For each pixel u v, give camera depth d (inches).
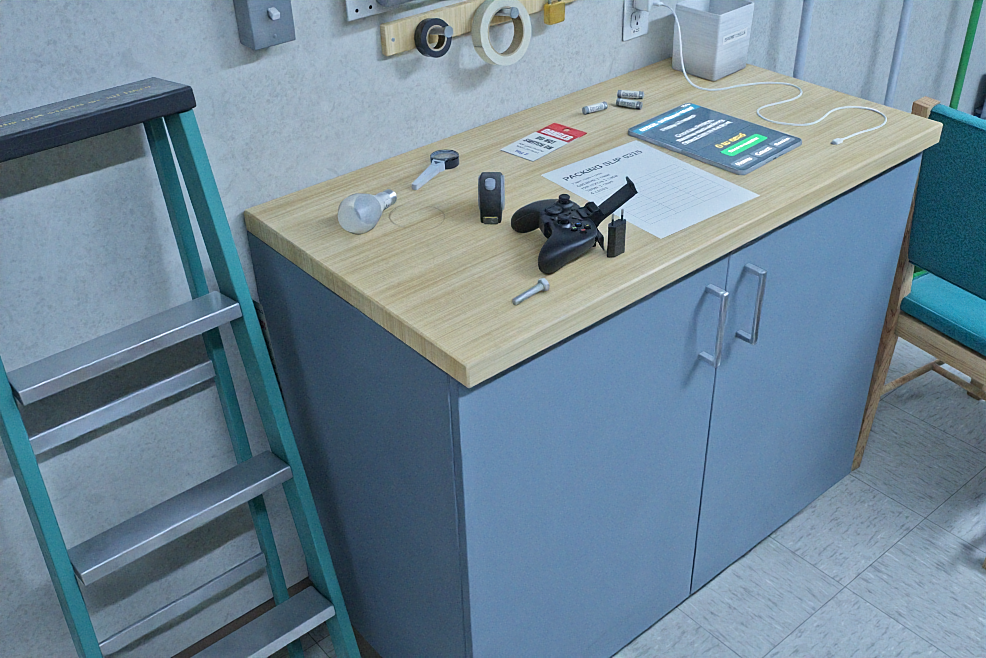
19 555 64.75
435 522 59.99
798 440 81.38
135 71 56.60
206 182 56.11
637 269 57.22
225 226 57.51
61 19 53.02
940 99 119.58
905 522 91.86
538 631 67.35
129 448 66.68
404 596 68.23
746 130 71.48
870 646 80.99
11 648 67.33
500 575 61.62
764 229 62.84
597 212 58.20
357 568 73.18
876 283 78.55
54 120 50.45
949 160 77.23
